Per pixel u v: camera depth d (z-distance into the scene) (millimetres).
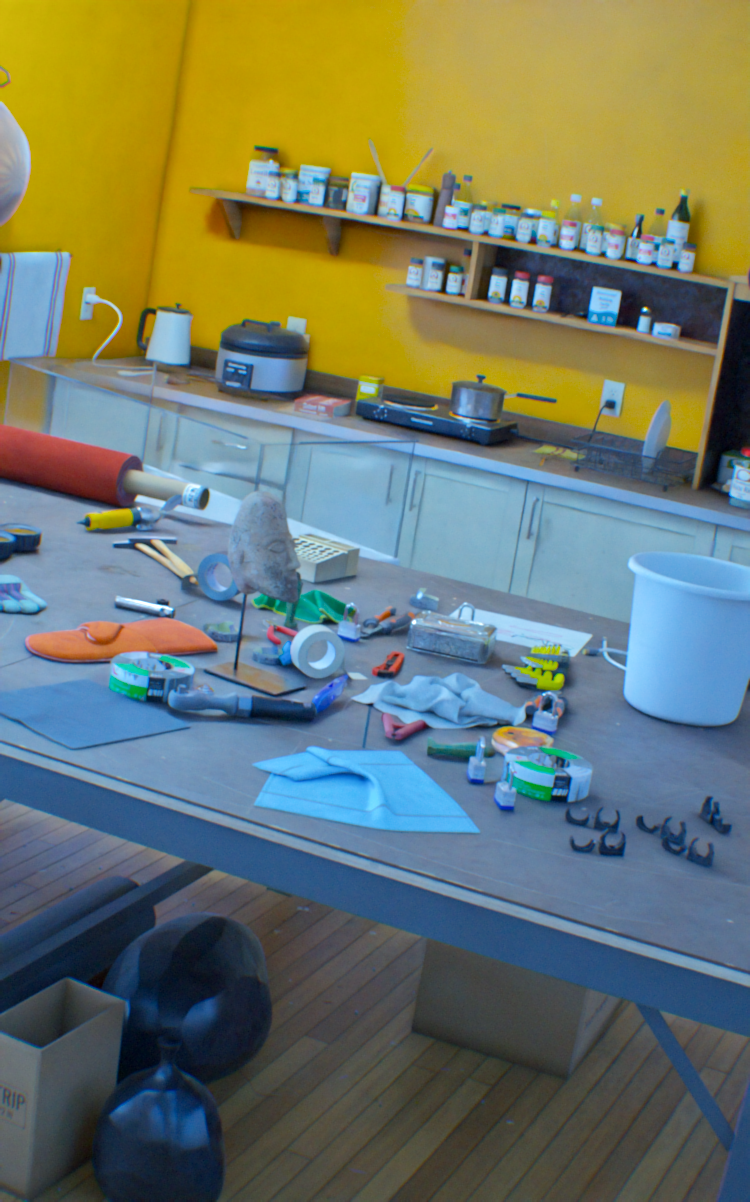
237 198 6517
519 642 3934
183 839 2798
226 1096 3643
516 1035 3946
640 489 5762
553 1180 3513
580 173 6218
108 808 2843
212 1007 3543
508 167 6314
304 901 4630
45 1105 3138
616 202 6187
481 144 6337
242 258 6771
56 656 3321
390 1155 3520
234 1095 3652
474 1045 3987
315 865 2715
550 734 3348
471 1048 3991
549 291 6203
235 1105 3614
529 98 6241
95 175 6405
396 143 6459
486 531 5939
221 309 6840
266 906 4565
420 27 6348
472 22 6271
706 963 2496
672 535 5700
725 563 3689
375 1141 3563
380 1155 3514
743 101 5955
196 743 3022
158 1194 3121
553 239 6209
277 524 3313
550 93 6209
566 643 3984
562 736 3354
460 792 2989
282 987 4150
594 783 3130
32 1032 3289
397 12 6370
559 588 5875
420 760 3111
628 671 3600
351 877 2695
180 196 6828
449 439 6122
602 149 6173
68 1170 3267
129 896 3918
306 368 6745
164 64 6621
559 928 2573
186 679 3215
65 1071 3175
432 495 5991
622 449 6104
